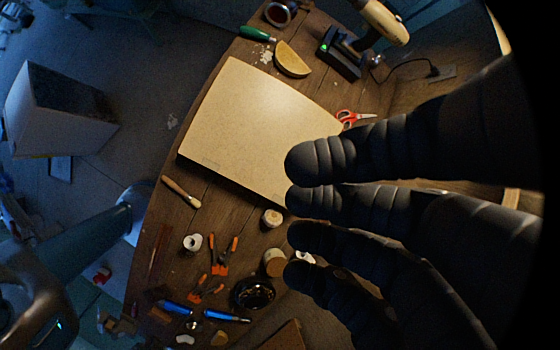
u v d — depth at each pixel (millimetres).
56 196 1319
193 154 398
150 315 557
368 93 431
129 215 1071
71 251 513
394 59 445
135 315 558
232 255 528
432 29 202
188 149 395
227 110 379
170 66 1142
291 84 426
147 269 534
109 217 846
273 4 293
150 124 1241
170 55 1118
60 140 720
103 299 1564
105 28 963
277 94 374
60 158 1233
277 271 471
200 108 375
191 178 472
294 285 79
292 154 53
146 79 1153
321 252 77
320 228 80
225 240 516
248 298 455
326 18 368
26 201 1302
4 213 888
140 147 1276
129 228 1092
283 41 393
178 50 1112
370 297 55
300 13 365
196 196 483
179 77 1170
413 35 311
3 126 858
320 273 77
